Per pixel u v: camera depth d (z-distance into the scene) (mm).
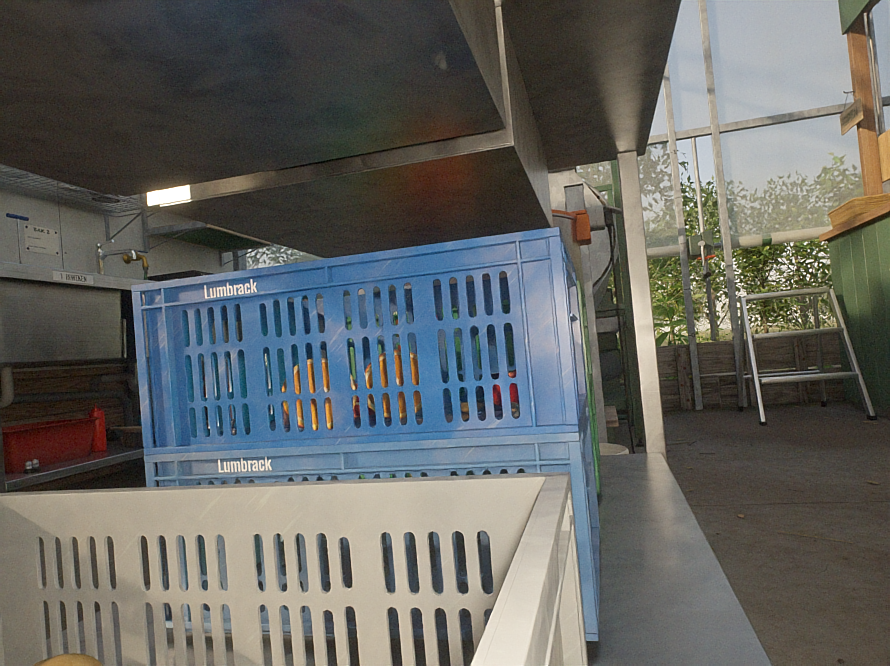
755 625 926
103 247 3043
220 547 547
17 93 446
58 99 461
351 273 515
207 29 385
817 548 1215
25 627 399
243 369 703
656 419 1212
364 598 339
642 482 975
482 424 487
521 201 917
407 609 333
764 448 2242
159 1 352
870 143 3032
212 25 381
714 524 1422
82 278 2082
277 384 533
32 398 2494
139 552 378
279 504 353
